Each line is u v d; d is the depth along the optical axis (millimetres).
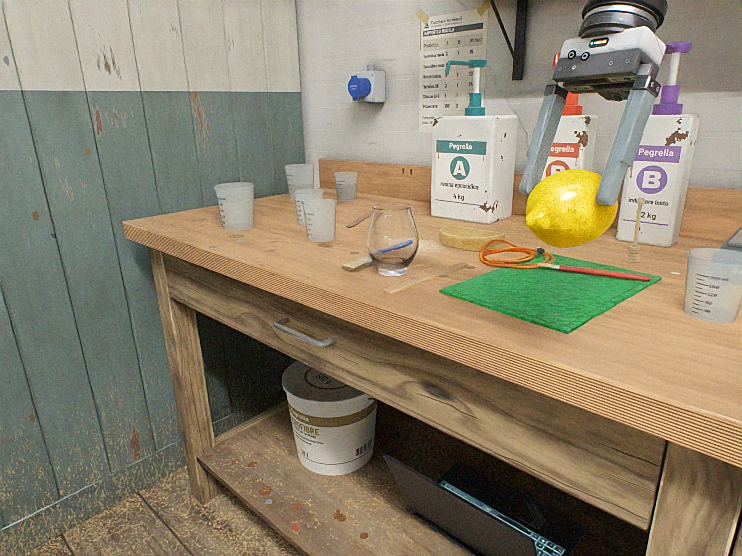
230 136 1577
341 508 1274
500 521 935
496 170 1128
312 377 1398
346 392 1322
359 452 1387
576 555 1126
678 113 895
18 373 1280
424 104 1409
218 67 1501
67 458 1414
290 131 1740
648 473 545
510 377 586
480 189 1146
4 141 1160
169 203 1478
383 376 805
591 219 447
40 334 1299
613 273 775
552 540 1149
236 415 1817
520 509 1239
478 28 1245
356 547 1160
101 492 1502
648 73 417
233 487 1353
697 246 954
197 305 1207
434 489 1048
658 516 547
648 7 427
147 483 1609
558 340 591
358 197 1553
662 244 949
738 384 492
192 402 1432
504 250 941
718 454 452
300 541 1179
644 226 962
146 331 1507
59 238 1286
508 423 658
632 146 427
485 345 599
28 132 1190
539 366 556
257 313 1025
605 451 573
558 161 1043
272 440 1541
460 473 1364
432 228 1141
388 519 1236
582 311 661
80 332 1372
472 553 1125
